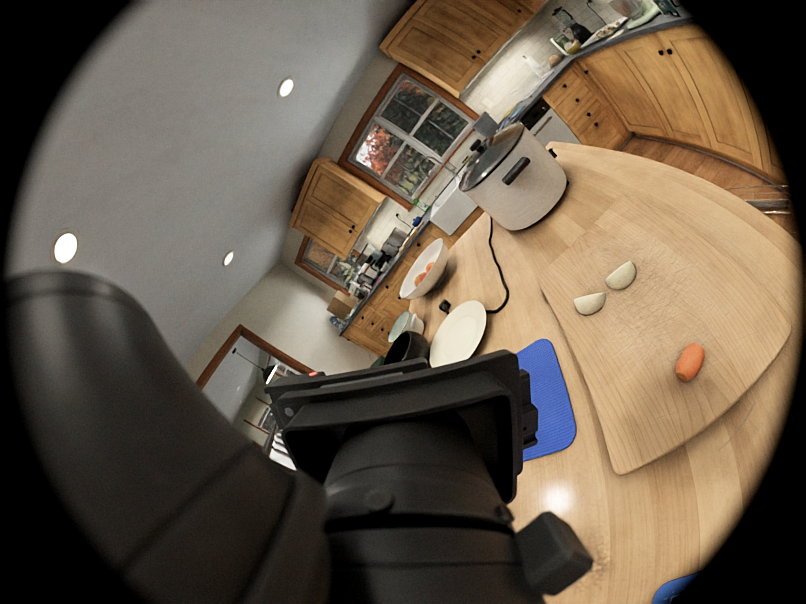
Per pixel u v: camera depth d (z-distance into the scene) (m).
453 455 0.051
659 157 0.780
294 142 1.661
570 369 0.259
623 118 0.951
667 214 0.167
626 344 0.182
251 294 2.776
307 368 2.674
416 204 2.413
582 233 0.352
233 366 3.621
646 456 0.099
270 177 1.706
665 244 0.166
